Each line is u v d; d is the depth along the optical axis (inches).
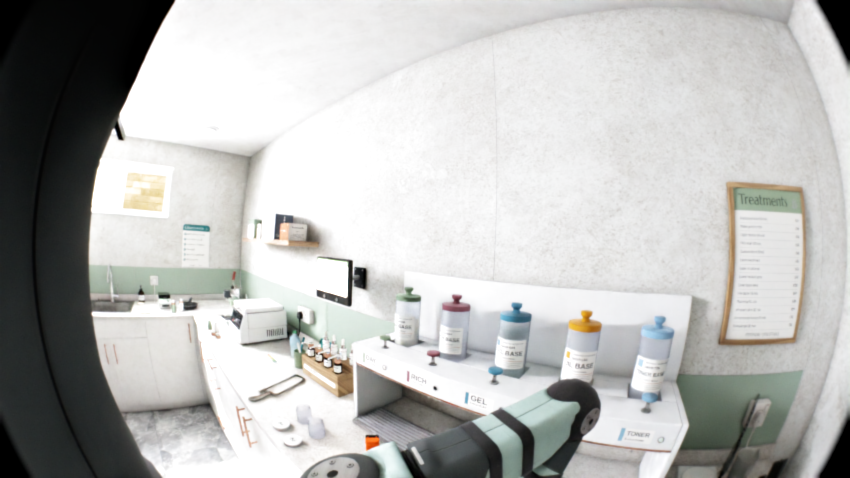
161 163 75.82
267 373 46.56
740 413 13.96
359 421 35.44
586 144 30.28
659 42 22.42
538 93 34.10
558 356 30.12
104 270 57.69
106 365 43.36
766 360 13.19
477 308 37.43
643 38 23.81
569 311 29.88
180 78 41.91
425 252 44.92
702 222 21.25
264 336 62.27
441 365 31.56
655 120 24.49
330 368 45.46
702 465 15.08
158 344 60.69
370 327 51.89
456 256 41.39
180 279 84.33
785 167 12.48
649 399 16.62
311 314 64.44
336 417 36.39
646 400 16.82
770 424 9.52
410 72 49.25
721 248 19.55
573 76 30.84
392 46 43.37
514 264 35.87
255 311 60.86
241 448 44.99
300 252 70.13
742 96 15.74
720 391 16.97
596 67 28.70
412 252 46.56
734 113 17.11
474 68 40.53
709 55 17.85
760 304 14.92
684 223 22.74
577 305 29.34
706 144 20.41
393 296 48.74
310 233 67.21
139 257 70.49
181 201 84.29
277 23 33.87
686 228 22.57
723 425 15.25
